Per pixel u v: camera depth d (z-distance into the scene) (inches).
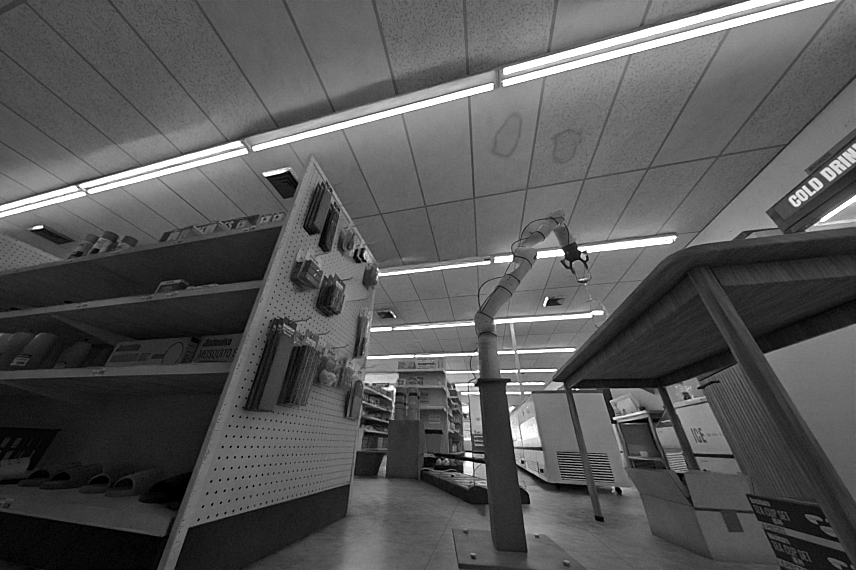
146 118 100.77
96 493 31.30
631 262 167.16
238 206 137.78
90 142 109.96
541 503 68.07
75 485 33.91
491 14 73.37
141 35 79.86
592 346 44.68
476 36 77.45
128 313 46.23
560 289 198.20
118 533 25.90
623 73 83.80
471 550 34.21
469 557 32.04
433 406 175.70
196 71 87.20
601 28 75.10
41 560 26.49
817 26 73.29
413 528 43.90
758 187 112.63
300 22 76.15
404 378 202.92
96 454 48.12
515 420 173.68
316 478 41.94
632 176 115.06
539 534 41.67
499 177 117.68
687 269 25.20
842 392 43.23
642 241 145.03
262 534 30.99
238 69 86.41
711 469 115.18
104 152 113.70
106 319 49.06
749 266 23.90
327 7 73.25
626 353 47.24
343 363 50.75
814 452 17.30
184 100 94.95
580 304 217.34
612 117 95.02
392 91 90.32
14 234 163.91
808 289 27.46
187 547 23.33
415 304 227.62
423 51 80.83
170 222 149.80
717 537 36.46
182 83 90.39
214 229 48.79
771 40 76.04
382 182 121.99
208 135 105.73
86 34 80.06
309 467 40.53
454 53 80.99
